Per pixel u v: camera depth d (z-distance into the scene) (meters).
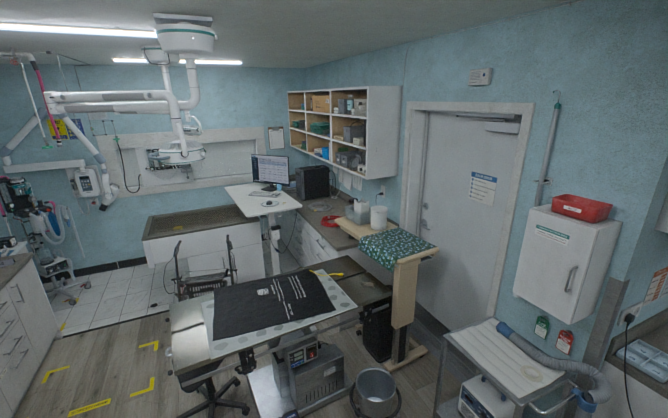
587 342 1.547
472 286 2.377
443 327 2.764
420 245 2.371
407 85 2.479
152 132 3.898
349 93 3.126
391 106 2.551
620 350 1.542
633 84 1.239
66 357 2.777
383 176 2.730
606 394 1.419
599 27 1.309
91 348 2.872
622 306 1.452
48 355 2.803
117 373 2.604
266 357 2.732
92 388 2.473
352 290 2.183
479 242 2.250
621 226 1.345
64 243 3.875
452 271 2.551
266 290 2.187
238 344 1.721
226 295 2.140
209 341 1.746
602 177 1.382
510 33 1.658
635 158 1.269
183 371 1.591
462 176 2.298
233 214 3.919
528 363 1.633
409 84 2.456
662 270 1.512
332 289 2.191
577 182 1.476
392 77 2.638
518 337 1.731
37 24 1.584
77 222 3.864
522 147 1.679
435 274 2.753
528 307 1.813
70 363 2.713
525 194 1.722
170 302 3.499
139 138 3.846
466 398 1.926
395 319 2.339
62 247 3.880
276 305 2.028
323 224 3.117
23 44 2.155
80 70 3.443
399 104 2.576
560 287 1.441
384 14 1.554
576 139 1.452
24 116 3.371
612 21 1.267
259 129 4.398
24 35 1.865
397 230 2.639
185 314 1.976
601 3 1.290
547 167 1.592
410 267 2.232
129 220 4.093
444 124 2.380
